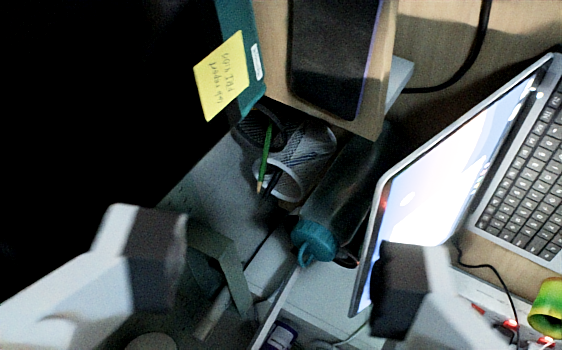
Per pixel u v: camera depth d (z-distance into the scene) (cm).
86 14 28.0
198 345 103.0
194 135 40.6
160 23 32.5
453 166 51.3
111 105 32.4
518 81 46.8
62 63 28.2
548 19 48.0
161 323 81.6
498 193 66.7
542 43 50.1
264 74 56.6
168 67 34.8
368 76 49.6
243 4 47.5
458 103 61.0
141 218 11.5
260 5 49.4
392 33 45.8
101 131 32.7
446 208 61.5
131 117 34.3
